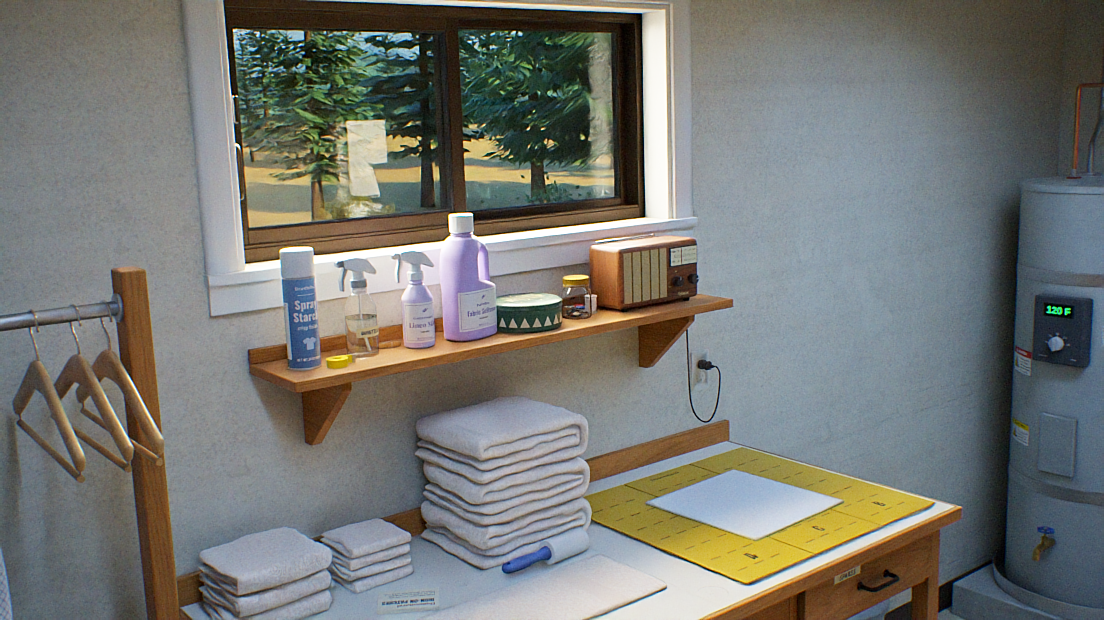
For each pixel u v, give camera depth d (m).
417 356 2.221
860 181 3.393
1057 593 3.691
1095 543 3.595
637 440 2.922
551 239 2.627
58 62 1.921
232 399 2.197
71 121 1.946
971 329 3.897
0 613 1.515
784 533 2.409
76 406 2.010
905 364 3.665
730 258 3.065
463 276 2.313
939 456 3.865
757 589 2.155
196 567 2.191
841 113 3.296
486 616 2.054
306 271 2.104
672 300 2.771
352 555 2.185
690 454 3.008
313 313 2.126
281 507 2.292
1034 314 3.584
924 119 3.566
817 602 2.290
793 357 3.291
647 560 2.311
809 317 3.316
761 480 2.738
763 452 3.004
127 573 2.105
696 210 2.958
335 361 2.134
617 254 2.588
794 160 3.186
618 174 2.957
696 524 2.477
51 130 1.927
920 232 3.628
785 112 3.137
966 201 3.779
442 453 2.352
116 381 1.757
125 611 2.112
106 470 2.057
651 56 2.862
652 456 2.933
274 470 2.272
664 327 2.790
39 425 1.973
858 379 3.510
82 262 1.986
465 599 2.154
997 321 4.002
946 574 3.989
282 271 2.106
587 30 2.832
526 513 2.333
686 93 2.861
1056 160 4.130
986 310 3.945
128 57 1.994
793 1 3.102
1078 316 3.469
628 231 2.780
